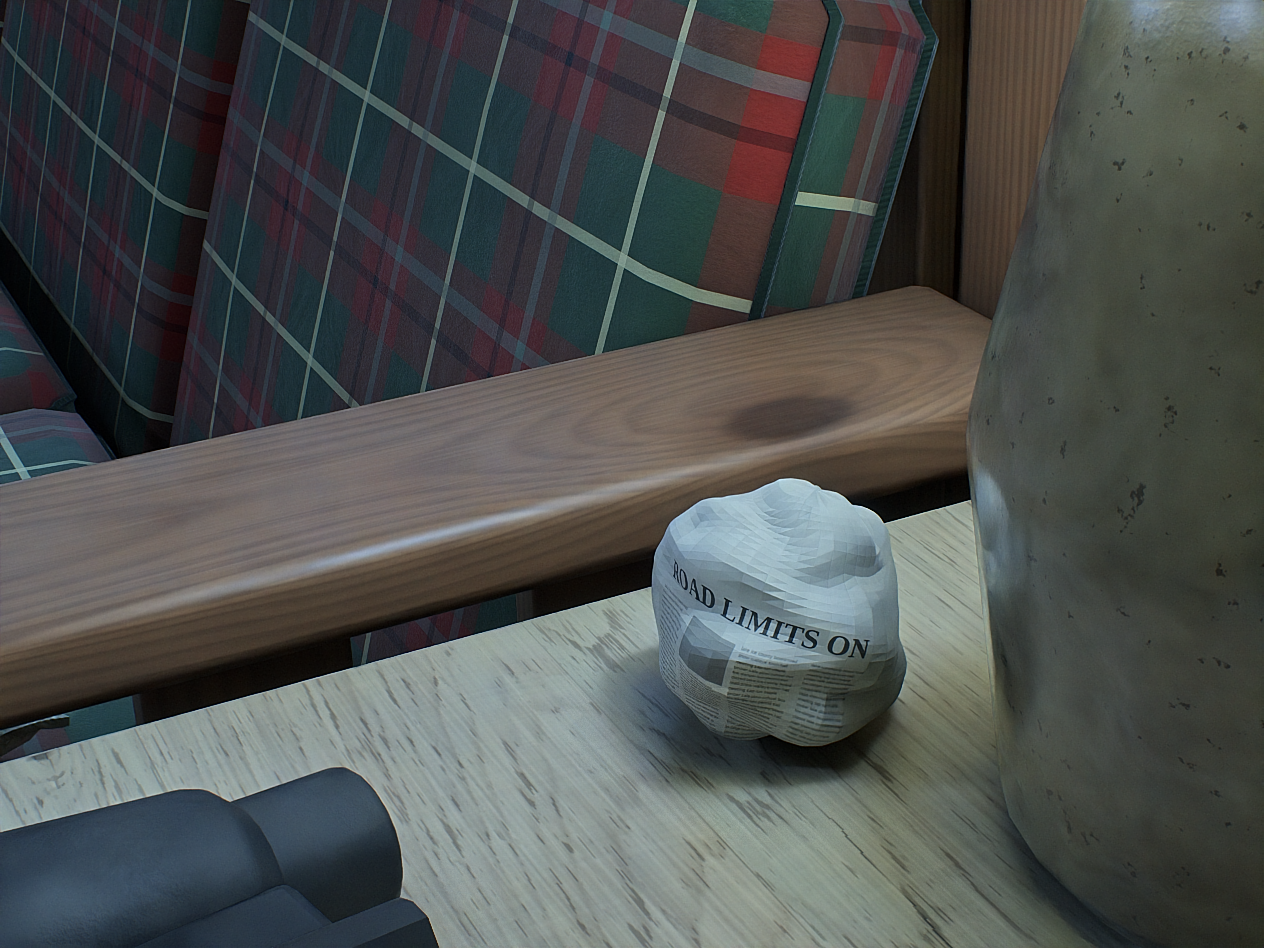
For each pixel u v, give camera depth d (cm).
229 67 117.7
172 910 39.0
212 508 57.7
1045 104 64.7
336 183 95.9
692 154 69.7
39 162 146.5
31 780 50.0
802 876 45.5
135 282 125.2
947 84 74.5
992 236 68.9
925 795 48.2
